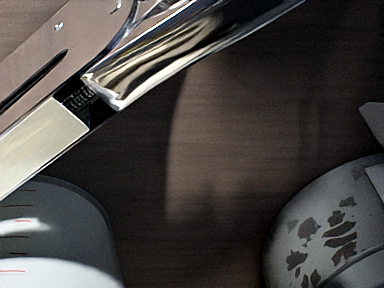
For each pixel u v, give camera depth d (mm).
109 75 168
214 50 158
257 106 265
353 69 259
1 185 196
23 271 220
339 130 276
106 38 172
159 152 274
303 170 288
